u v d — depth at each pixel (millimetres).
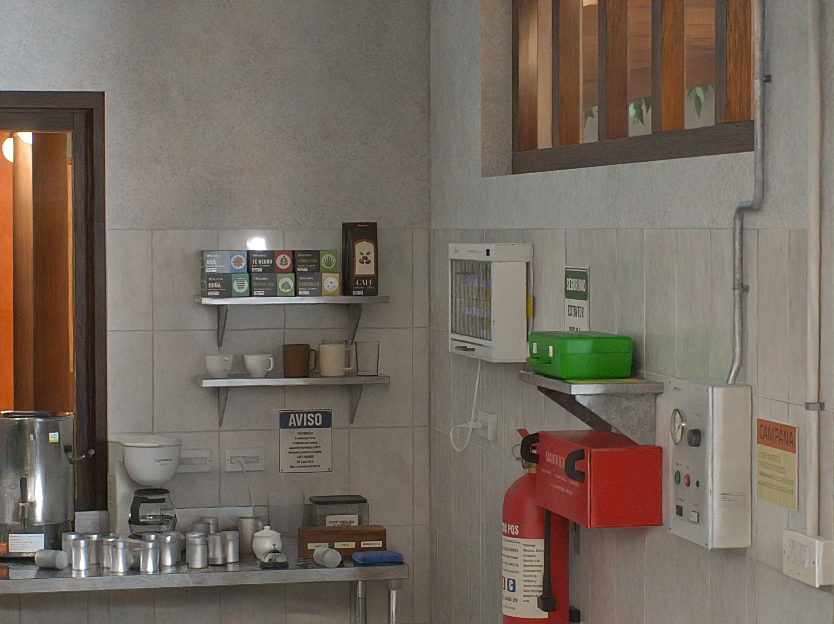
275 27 6459
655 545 4480
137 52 6374
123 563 5846
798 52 3704
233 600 6493
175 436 6437
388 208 6553
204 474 6460
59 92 6338
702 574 4199
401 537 6596
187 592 6462
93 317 6435
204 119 6424
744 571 3975
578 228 5016
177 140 6409
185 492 6450
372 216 6543
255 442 6489
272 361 6286
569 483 4527
